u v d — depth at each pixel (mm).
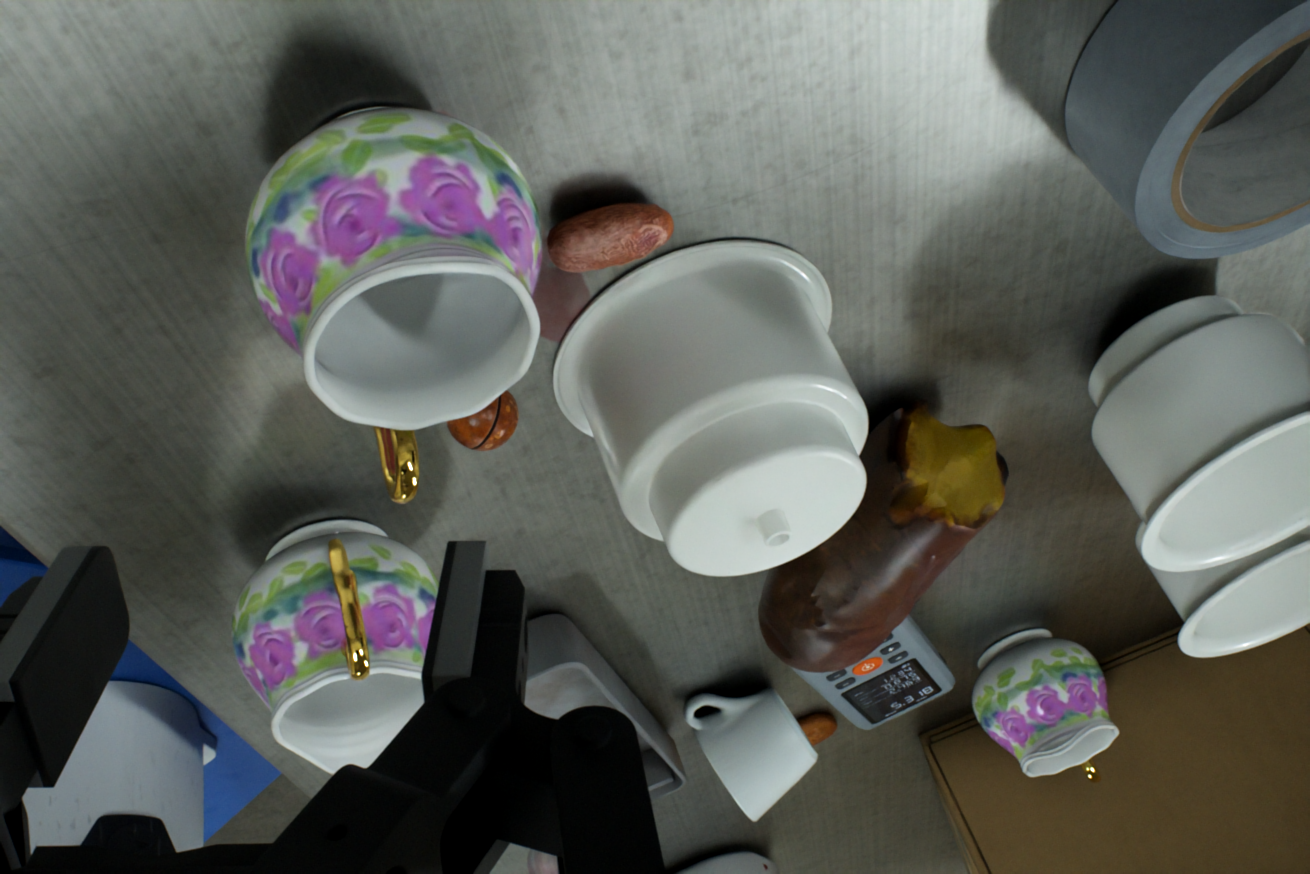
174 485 437
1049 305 507
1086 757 757
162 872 155
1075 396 568
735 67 368
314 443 441
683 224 411
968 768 824
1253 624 631
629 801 162
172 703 826
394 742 172
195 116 329
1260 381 473
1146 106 380
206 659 526
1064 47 400
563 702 646
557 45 344
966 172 432
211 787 948
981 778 818
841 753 833
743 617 640
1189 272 518
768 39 364
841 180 417
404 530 497
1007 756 820
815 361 407
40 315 364
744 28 358
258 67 323
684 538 409
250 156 343
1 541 853
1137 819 776
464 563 209
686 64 362
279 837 151
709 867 902
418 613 455
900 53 382
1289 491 531
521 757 176
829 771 853
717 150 391
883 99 395
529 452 482
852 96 390
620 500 422
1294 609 627
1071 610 759
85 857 158
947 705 822
